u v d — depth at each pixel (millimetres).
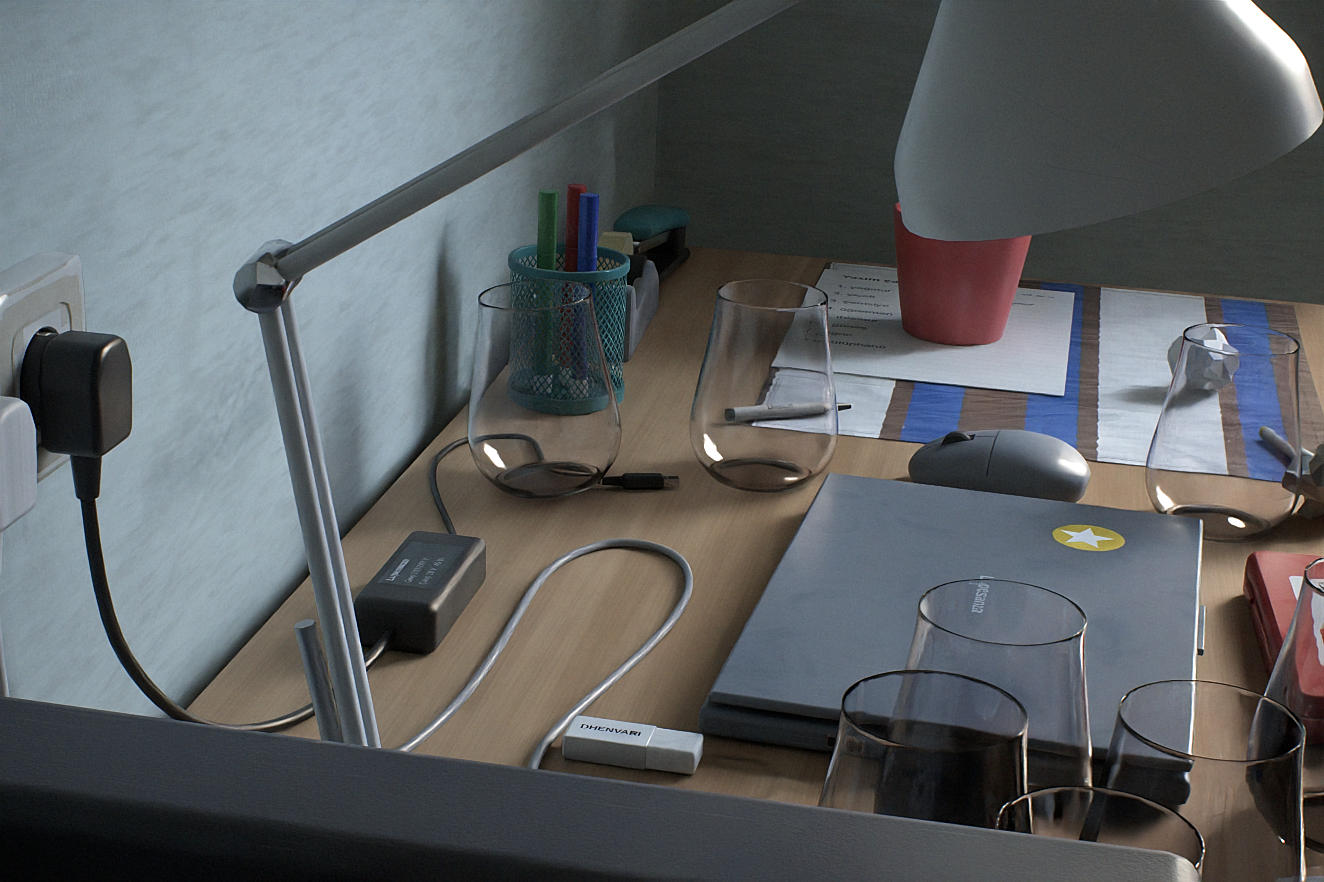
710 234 2209
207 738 612
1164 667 1082
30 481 792
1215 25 656
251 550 1162
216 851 568
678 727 1051
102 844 573
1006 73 659
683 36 693
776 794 992
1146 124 641
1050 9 654
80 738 608
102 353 844
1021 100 654
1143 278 2141
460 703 1057
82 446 850
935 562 1200
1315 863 953
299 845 565
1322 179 2080
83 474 867
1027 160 651
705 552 1265
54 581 927
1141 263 2137
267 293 719
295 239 1179
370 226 714
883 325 1728
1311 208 2090
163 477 1033
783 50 2138
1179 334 1749
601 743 1007
